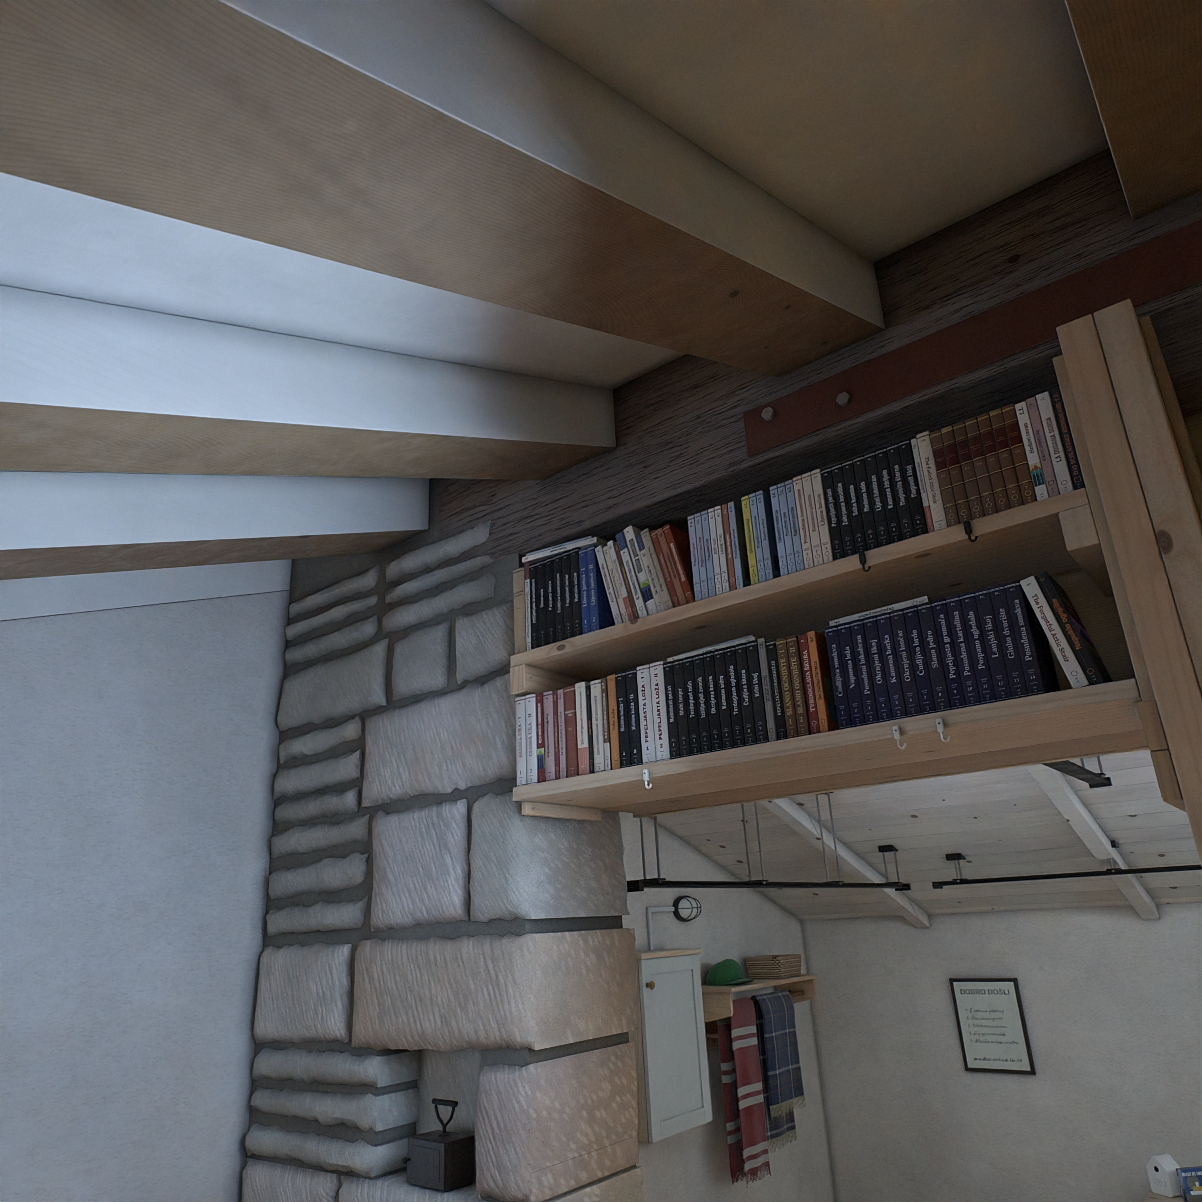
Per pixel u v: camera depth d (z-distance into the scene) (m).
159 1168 2.158
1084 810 3.586
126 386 1.165
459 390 1.698
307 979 2.295
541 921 1.975
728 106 1.111
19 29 0.556
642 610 1.861
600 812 2.149
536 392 1.899
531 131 0.844
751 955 4.865
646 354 1.967
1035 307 1.553
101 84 0.615
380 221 0.873
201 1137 2.248
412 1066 2.175
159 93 0.636
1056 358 1.440
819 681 1.578
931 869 4.426
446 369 1.683
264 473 1.571
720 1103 4.315
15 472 1.660
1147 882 4.142
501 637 2.162
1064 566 1.609
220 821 2.485
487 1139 1.826
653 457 2.025
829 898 5.000
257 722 2.649
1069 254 1.545
